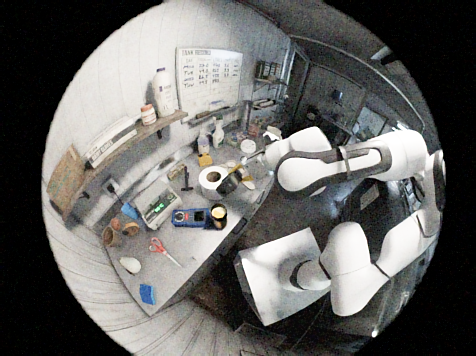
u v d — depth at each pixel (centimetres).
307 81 222.3
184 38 25.6
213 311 83.1
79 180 16.4
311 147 26.8
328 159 17.9
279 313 32.8
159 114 42.7
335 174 17.4
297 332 64.2
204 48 38.3
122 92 25.1
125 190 52.8
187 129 74.0
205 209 58.6
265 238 144.4
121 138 29.6
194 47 33.9
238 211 65.1
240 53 57.4
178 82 45.4
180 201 60.1
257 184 77.5
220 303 91.7
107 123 27.2
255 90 105.0
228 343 34.6
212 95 70.5
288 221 160.9
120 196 49.9
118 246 39.5
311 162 19.8
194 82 53.0
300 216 167.1
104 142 23.2
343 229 21.7
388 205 53.7
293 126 340.8
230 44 46.7
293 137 29.8
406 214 44.2
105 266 26.3
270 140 35.8
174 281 39.2
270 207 171.9
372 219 70.3
